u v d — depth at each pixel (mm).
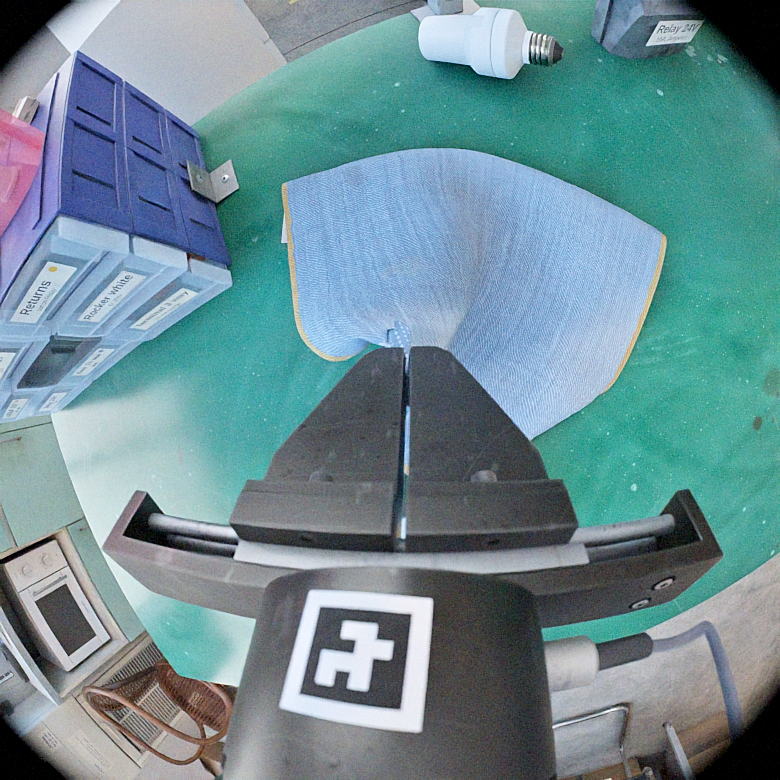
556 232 190
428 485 69
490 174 193
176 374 276
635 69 158
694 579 53
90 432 318
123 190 147
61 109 100
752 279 163
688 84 146
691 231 174
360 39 205
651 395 197
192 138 238
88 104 118
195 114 658
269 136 233
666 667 888
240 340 257
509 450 83
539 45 140
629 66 159
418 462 83
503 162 187
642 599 57
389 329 136
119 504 320
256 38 557
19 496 747
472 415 95
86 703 693
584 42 164
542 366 203
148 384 285
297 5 894
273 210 240
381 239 184
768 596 744
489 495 65
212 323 262
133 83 454
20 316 134
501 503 63
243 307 254
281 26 924
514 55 152
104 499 327
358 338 142
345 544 64
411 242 175
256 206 242
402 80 205
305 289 194
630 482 207
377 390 109
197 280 228
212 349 264
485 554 62
